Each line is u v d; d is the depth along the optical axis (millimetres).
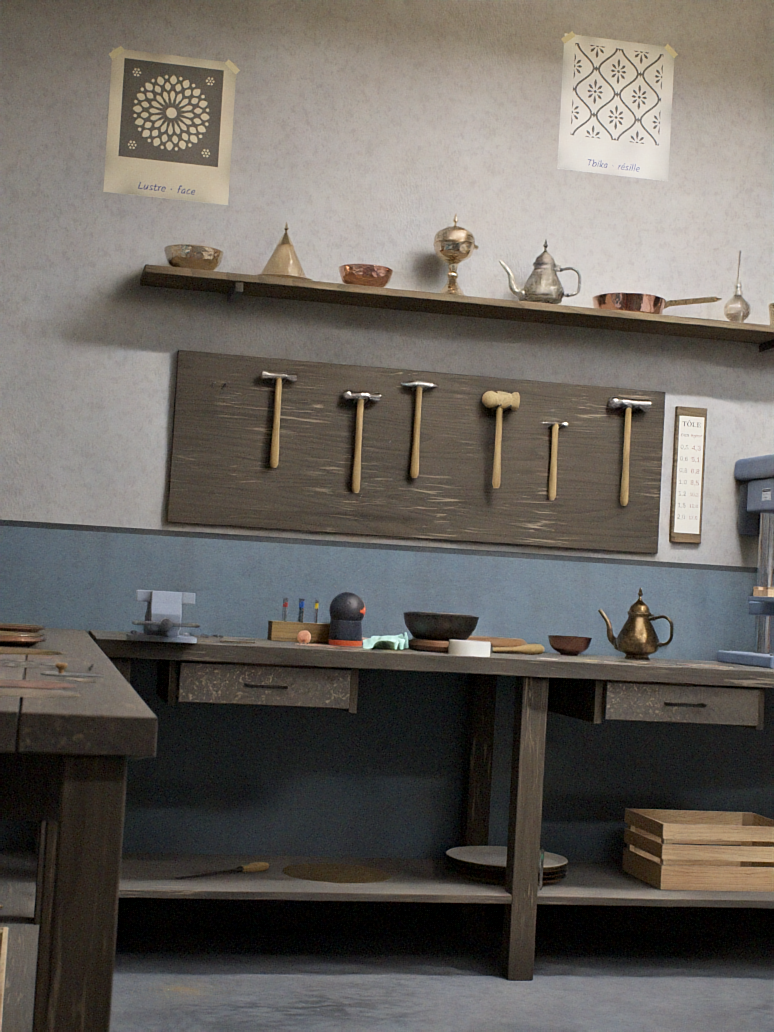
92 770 1789
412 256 4842
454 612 4831
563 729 4890
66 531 4598
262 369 4712
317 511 4732
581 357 4944
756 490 4879
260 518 4695
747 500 4944
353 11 4830
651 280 5001
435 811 4797
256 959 4299
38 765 2047
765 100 5103
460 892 4234
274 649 4090
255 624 4703
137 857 4489
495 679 4742
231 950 4389
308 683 4117
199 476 4662
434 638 4377
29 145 4615
